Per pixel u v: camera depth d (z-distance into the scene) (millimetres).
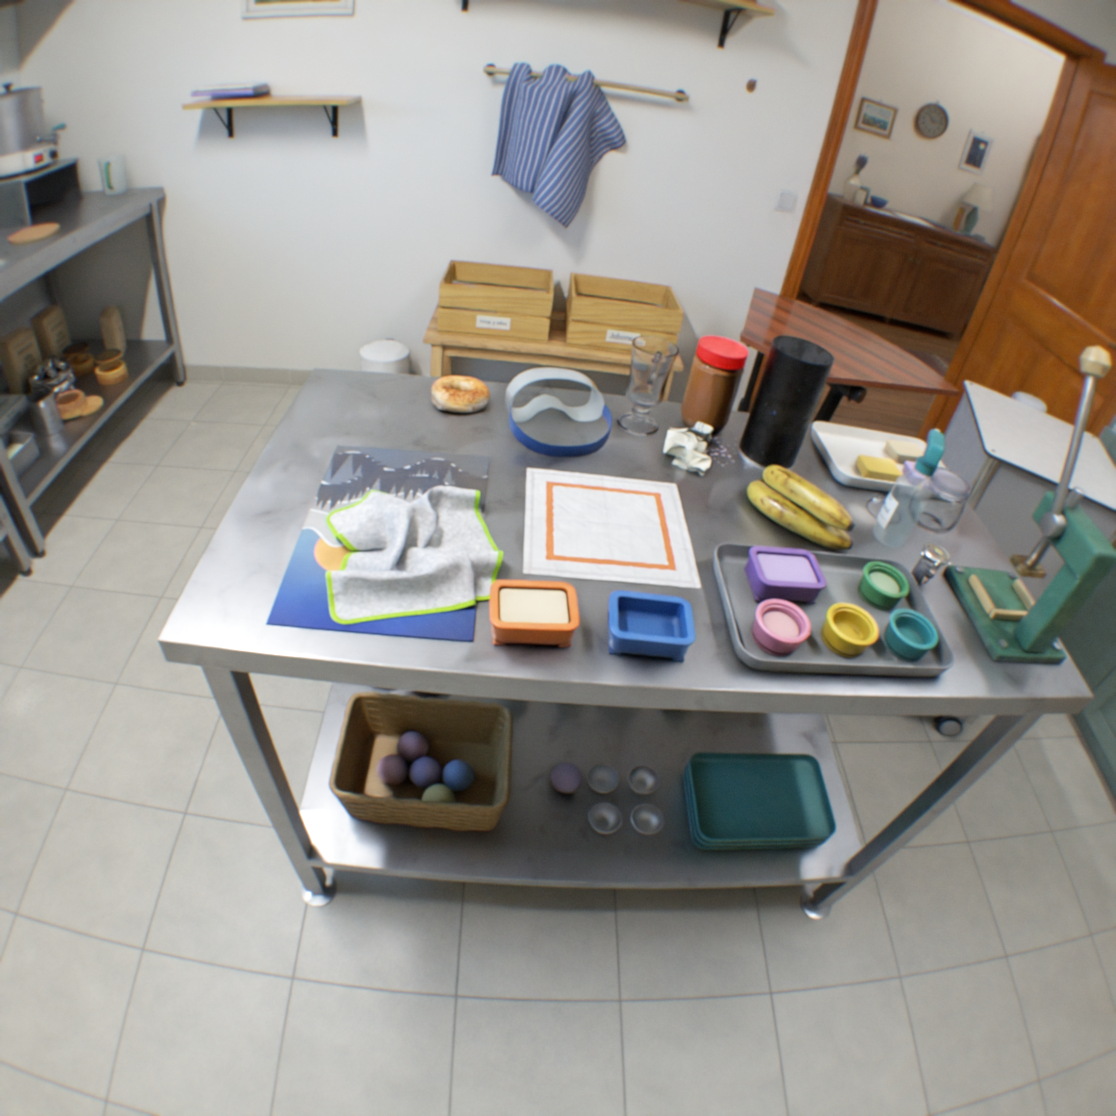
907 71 3687
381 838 1167
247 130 2073
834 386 1885
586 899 1334
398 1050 1048
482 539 829
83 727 1439
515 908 1301
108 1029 950
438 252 2443
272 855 1305
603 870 1176
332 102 1878
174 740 1468
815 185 2220
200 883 1224
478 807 1109
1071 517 706
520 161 2113
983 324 2559
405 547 786
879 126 3979
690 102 2056
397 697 1261
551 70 1920
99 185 2141
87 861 1196
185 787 1383
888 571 844
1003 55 3483
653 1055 1092
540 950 1238
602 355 2321
